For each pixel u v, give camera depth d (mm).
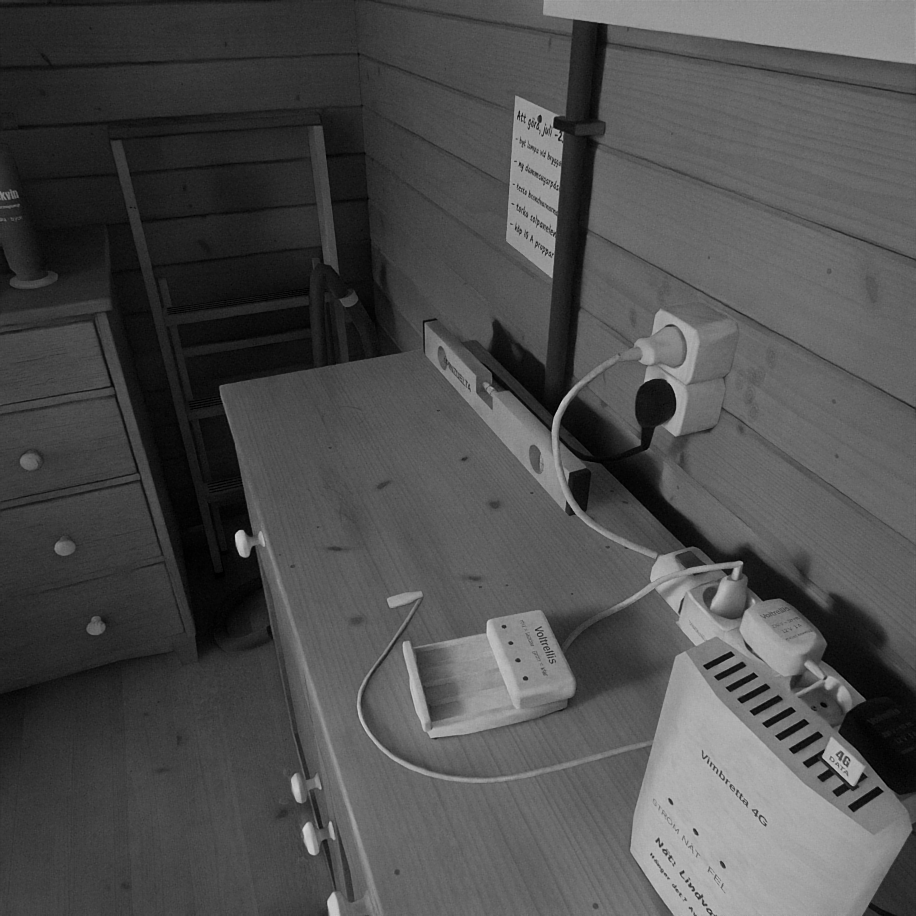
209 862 1290
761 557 698
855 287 542
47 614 1436
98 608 1473
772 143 584
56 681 1611
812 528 631
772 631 554
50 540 1357
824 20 337
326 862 1207
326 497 804
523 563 716
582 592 684
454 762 541
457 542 742
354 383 1017
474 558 722
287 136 1538
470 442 894
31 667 1485
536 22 863
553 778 530
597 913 456
